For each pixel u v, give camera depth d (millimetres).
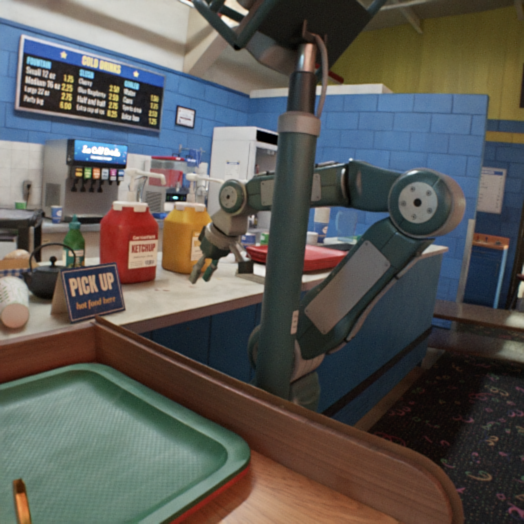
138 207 1183
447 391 2943
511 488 1860
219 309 1110
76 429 447
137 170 1189
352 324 684
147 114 4157
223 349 1218
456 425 2462
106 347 627
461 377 3209
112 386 534
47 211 3403
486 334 4403
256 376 609
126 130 4048
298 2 475
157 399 509
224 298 1141
